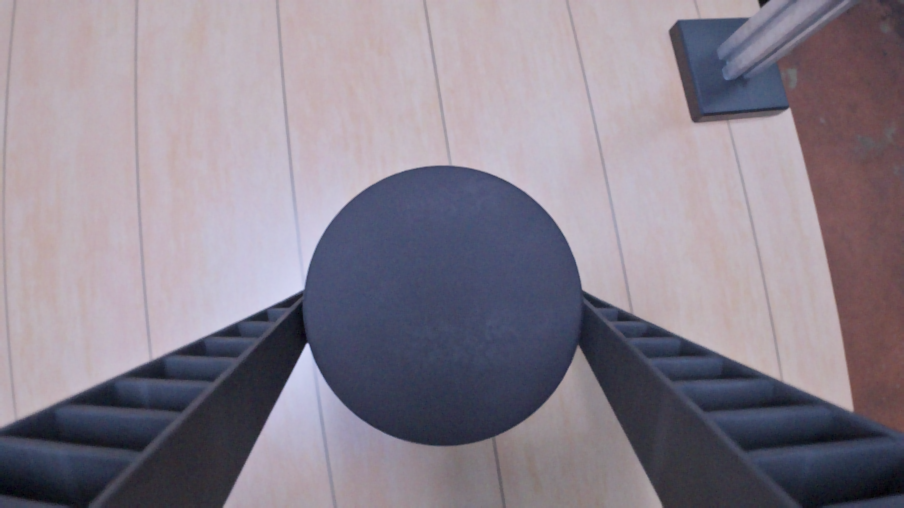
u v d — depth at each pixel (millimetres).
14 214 237
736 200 268
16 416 223
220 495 93
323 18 264
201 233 243
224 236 244
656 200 264
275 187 250
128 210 242
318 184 251
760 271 263
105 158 245
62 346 230
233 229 245
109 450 71
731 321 258
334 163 253
